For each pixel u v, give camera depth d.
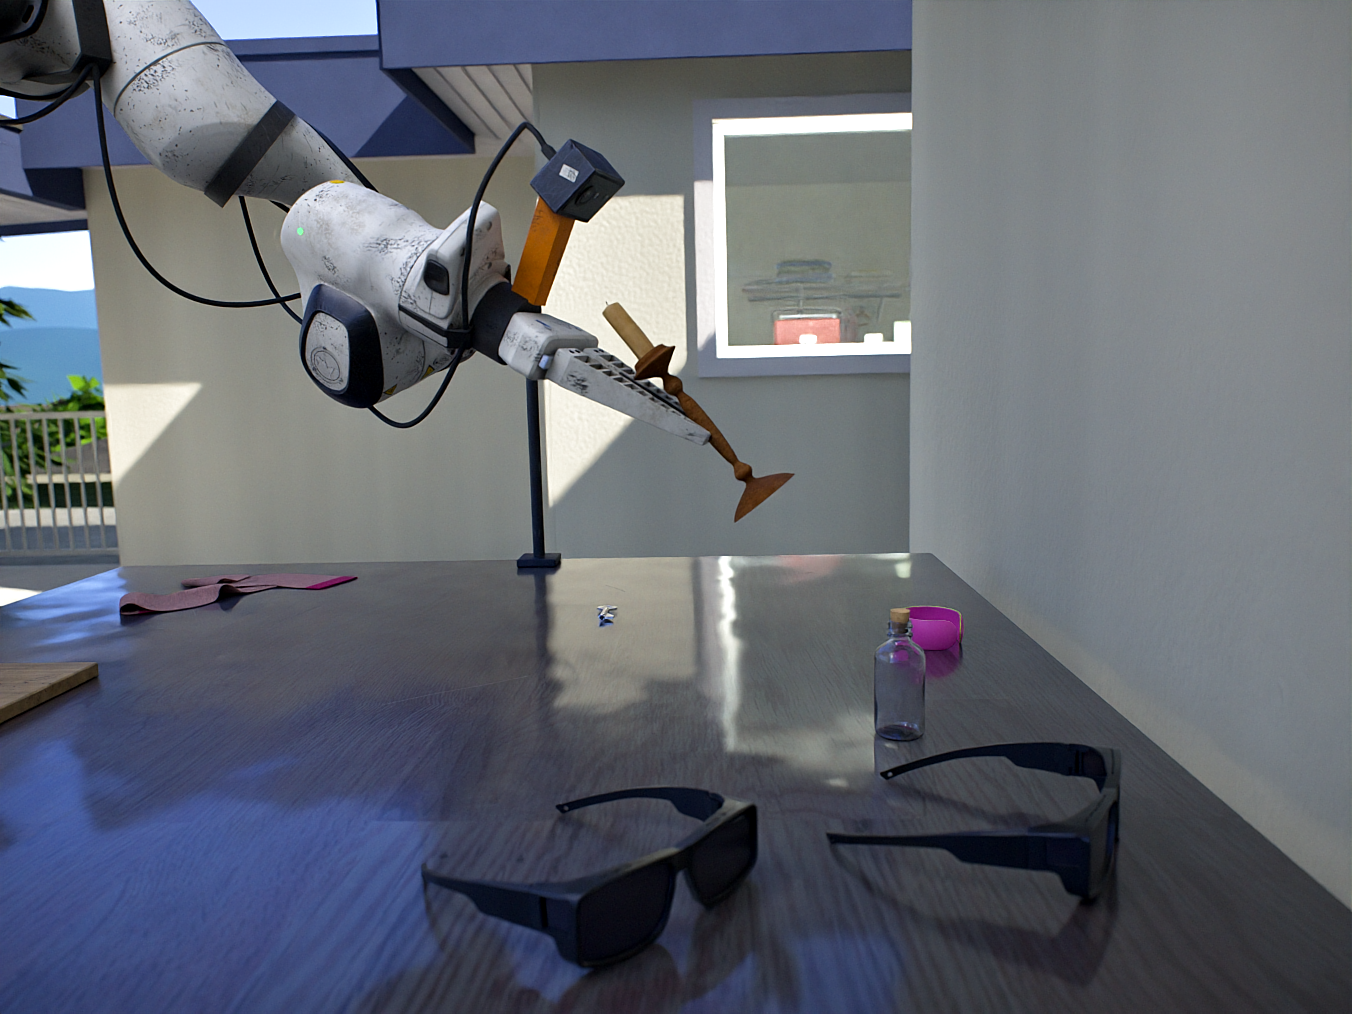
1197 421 0.895
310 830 0.670
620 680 0.981
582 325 3.829
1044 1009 0.465
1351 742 0.687
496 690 0.959
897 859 0.610
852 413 3.838
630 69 3.705
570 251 3.796
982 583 1.616
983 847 0.564
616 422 3.872
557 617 1.242
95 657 1.111
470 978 0.500
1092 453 1.141
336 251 0.808
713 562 1.576
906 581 1.401
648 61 3.699
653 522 3.917
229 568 1.626
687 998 0.480
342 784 0.745
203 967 0.515
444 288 0.768
